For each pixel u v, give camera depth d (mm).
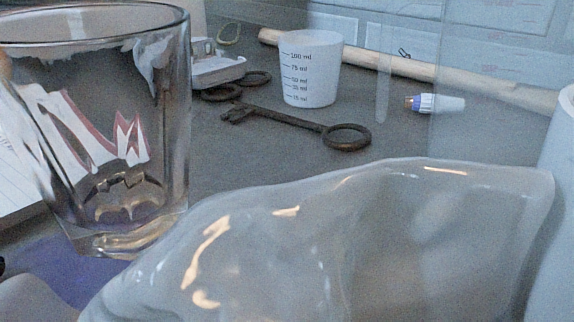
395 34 521
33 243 219
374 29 540
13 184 253
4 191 247
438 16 473
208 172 279
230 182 268
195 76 389
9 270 202
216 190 260
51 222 234
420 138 322
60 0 434
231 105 382
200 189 262
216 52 465
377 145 312
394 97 397
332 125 343
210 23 694
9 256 210
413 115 360
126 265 204
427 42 495
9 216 229
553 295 137
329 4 578
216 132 333
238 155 300
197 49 448
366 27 549
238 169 283
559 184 129
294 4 624
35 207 238
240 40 593
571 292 131
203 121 351
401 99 393
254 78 448
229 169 283
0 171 267
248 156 298
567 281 131
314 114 363
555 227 132
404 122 347
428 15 481
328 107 377
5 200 239
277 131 334
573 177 123
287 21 645
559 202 130
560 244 131
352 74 458
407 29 507
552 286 137
